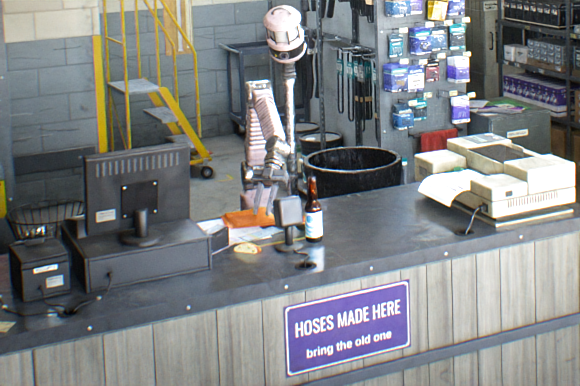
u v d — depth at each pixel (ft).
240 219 12.780
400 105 20.436
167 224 11.617
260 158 14.439
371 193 13.817
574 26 25.202
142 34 30.080
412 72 20.589
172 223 11.647
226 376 10.670
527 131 21.109
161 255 10.944
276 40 14.430
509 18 27.653
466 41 33.868
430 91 20.976
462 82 21.301
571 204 13.085
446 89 21.142
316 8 22.961
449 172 13.430
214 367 10.602
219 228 11.796
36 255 10.517
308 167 19.017
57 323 9.906
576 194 24.444
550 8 25.990
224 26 31.181
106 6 29.550
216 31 31.077
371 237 12.076
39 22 24.302
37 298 10.478
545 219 12.533
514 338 12.215
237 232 12.383
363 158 20.314
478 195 12.487
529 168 12.493
